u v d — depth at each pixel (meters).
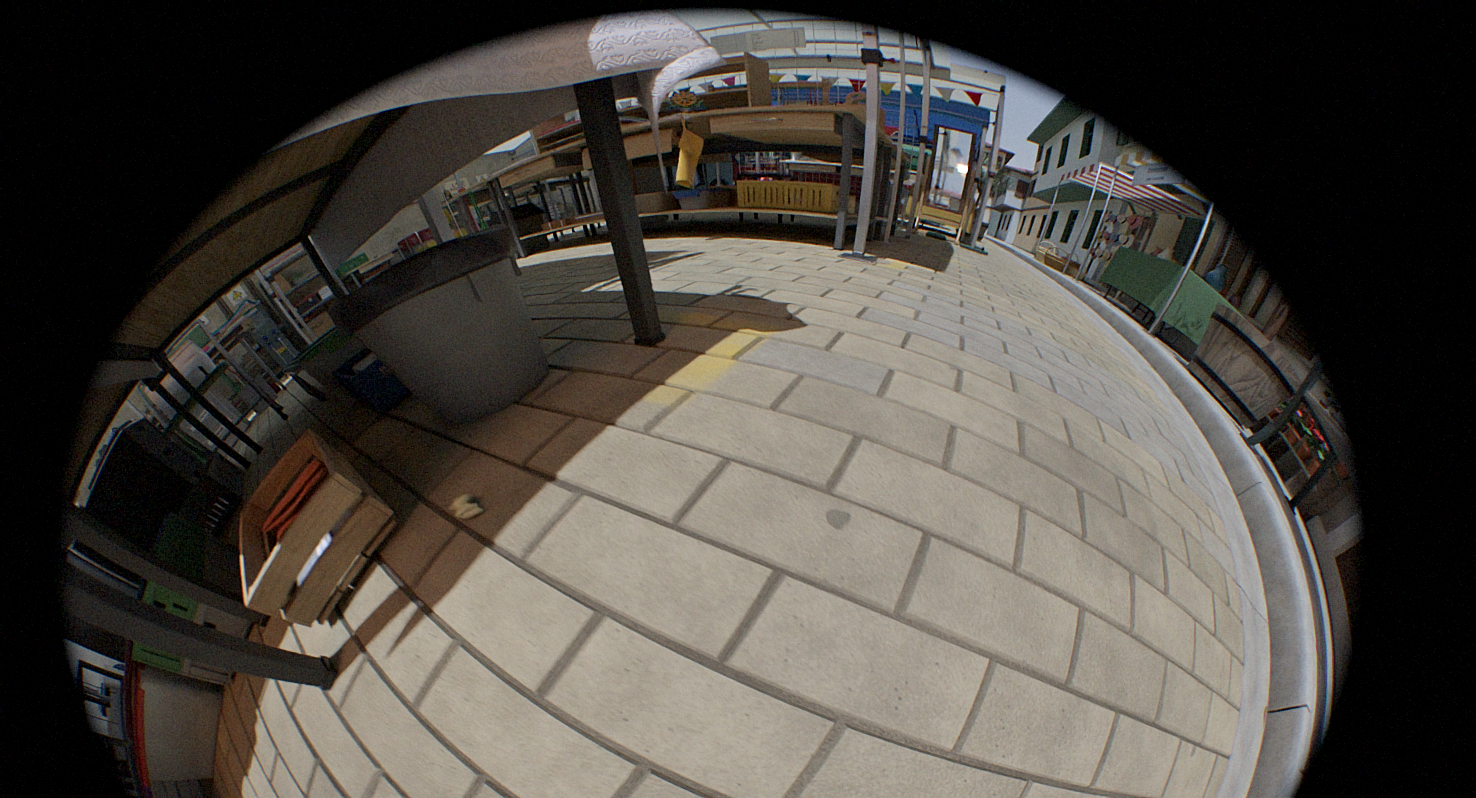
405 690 0.238
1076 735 0.175
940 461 0.322
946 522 0.287
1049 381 0.416
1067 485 0.301
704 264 0.736
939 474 0.314
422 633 0.265
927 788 0.182
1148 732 0.147
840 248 0.868
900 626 0.246
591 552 0.294
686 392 0.393
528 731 0.223
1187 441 0.360
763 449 0.338
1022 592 0.248
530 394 0.425
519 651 0.255
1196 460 0.326
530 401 0.420
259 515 0.267
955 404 0.370
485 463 0.363
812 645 0.246
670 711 0.230
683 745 0.217
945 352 0.441
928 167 0.988
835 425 0.353
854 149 0.591
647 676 0.243
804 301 0.542
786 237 1.039
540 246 1.460
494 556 0.299
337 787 0.176
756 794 0.195
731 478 0.323
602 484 0.330
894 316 0.512
